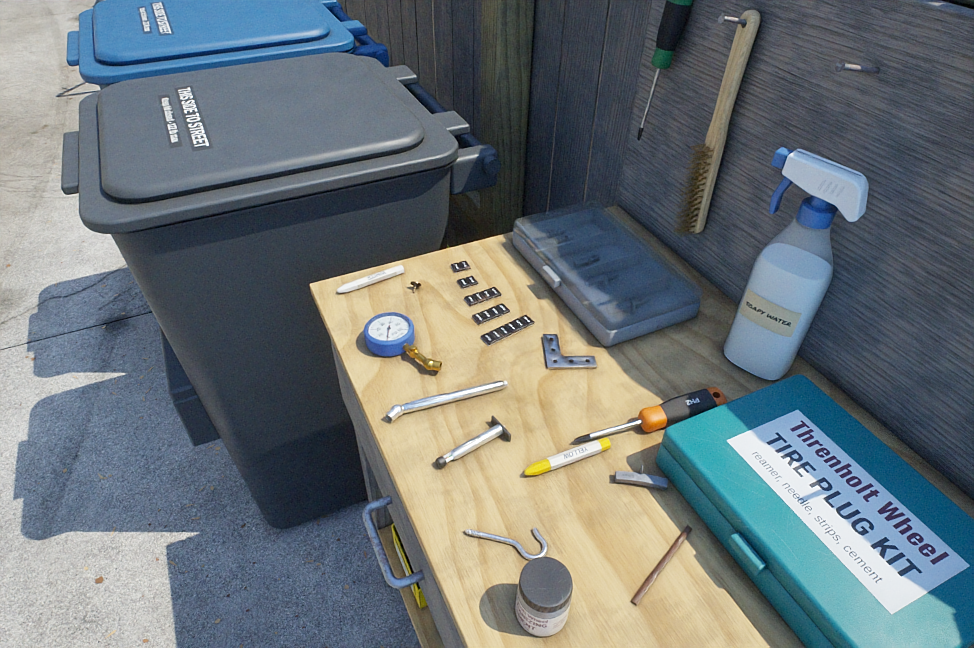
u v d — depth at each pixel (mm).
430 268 921
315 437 1316
